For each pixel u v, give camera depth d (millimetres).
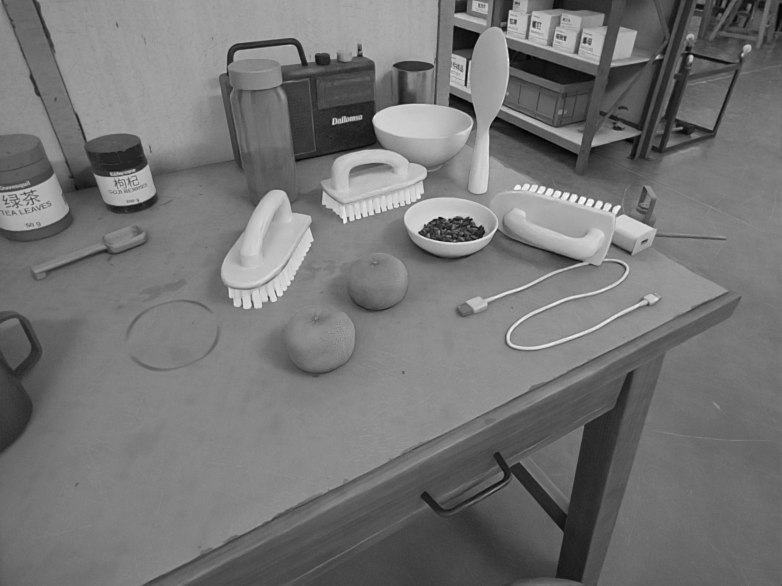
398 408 430
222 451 394
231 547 339
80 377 452
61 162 720
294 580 467
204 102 774
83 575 322
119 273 575
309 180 767
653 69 2534
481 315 526
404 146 736
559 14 2493
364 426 415
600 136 2583
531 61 2914
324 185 676
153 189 696
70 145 710
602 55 2241
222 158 832
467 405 433
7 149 581
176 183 753
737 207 2309
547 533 1115
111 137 667
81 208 690
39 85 658
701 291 564
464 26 2969
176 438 403
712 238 1921
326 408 429
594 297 553
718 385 1461
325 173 787
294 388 445
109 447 396
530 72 2953
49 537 340
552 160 2690
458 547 1088
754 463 1261
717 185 2483
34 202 604
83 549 334
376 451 396
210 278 570
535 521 1136
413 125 846
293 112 765
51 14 632
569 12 2426
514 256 613
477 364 471
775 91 3720
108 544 337
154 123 755
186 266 587
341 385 449
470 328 510
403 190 711
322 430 411
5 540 338
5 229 614
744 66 4266
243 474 379
